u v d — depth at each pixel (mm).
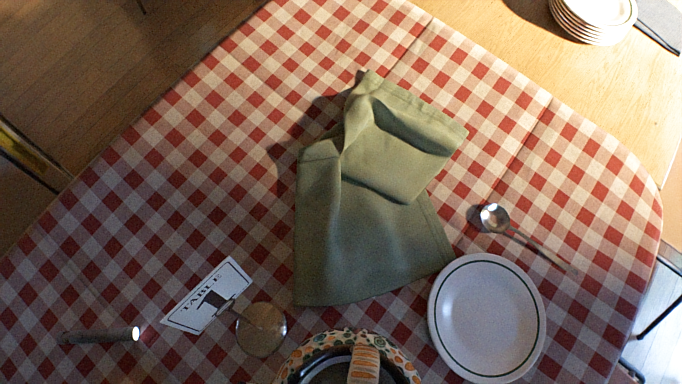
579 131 653
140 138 631
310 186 599
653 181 637
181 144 637
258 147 644
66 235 576
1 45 1645
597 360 525
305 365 357
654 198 626
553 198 623
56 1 1736
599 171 634
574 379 519
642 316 1280
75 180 599
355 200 607
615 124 679
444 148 622
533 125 659
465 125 663
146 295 558
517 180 632
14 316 534
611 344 532
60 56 1615
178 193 612
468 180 631
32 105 1525
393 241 584
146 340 537
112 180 607
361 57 708
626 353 1238
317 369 379
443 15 754
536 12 767
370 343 405
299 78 692
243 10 1705
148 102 1531
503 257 589
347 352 363
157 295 558
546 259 588
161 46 1631
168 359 529
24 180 816
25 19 1700
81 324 540
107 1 1728
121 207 598
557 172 636
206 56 686
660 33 753
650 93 707
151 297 557
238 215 603
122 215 594
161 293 560
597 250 591
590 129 652
